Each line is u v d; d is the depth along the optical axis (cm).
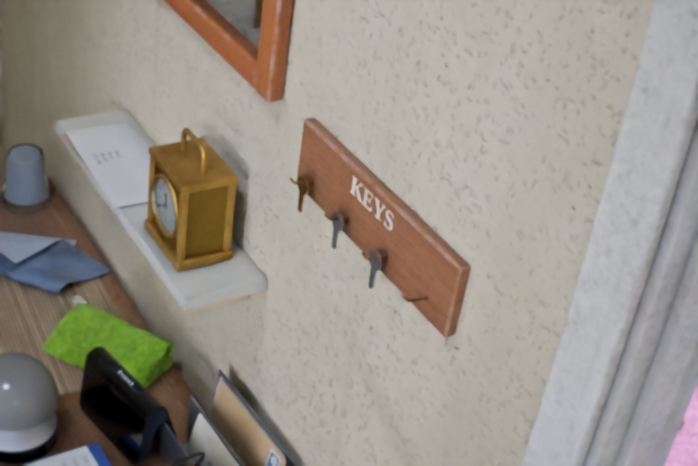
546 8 88.6
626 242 84.3
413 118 107.2
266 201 136.3
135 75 164.0
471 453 110.0
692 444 290.1
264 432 145.1
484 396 106.3
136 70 163.3
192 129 150.4
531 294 97.5
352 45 113.5
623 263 85.0
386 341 119.4
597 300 88.3
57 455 151.2
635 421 92.9
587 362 90.7
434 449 115.6
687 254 84.1
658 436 95.1
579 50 86.5
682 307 85.9
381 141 112.6
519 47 92.3
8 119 228.2
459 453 111.8
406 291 111.6
